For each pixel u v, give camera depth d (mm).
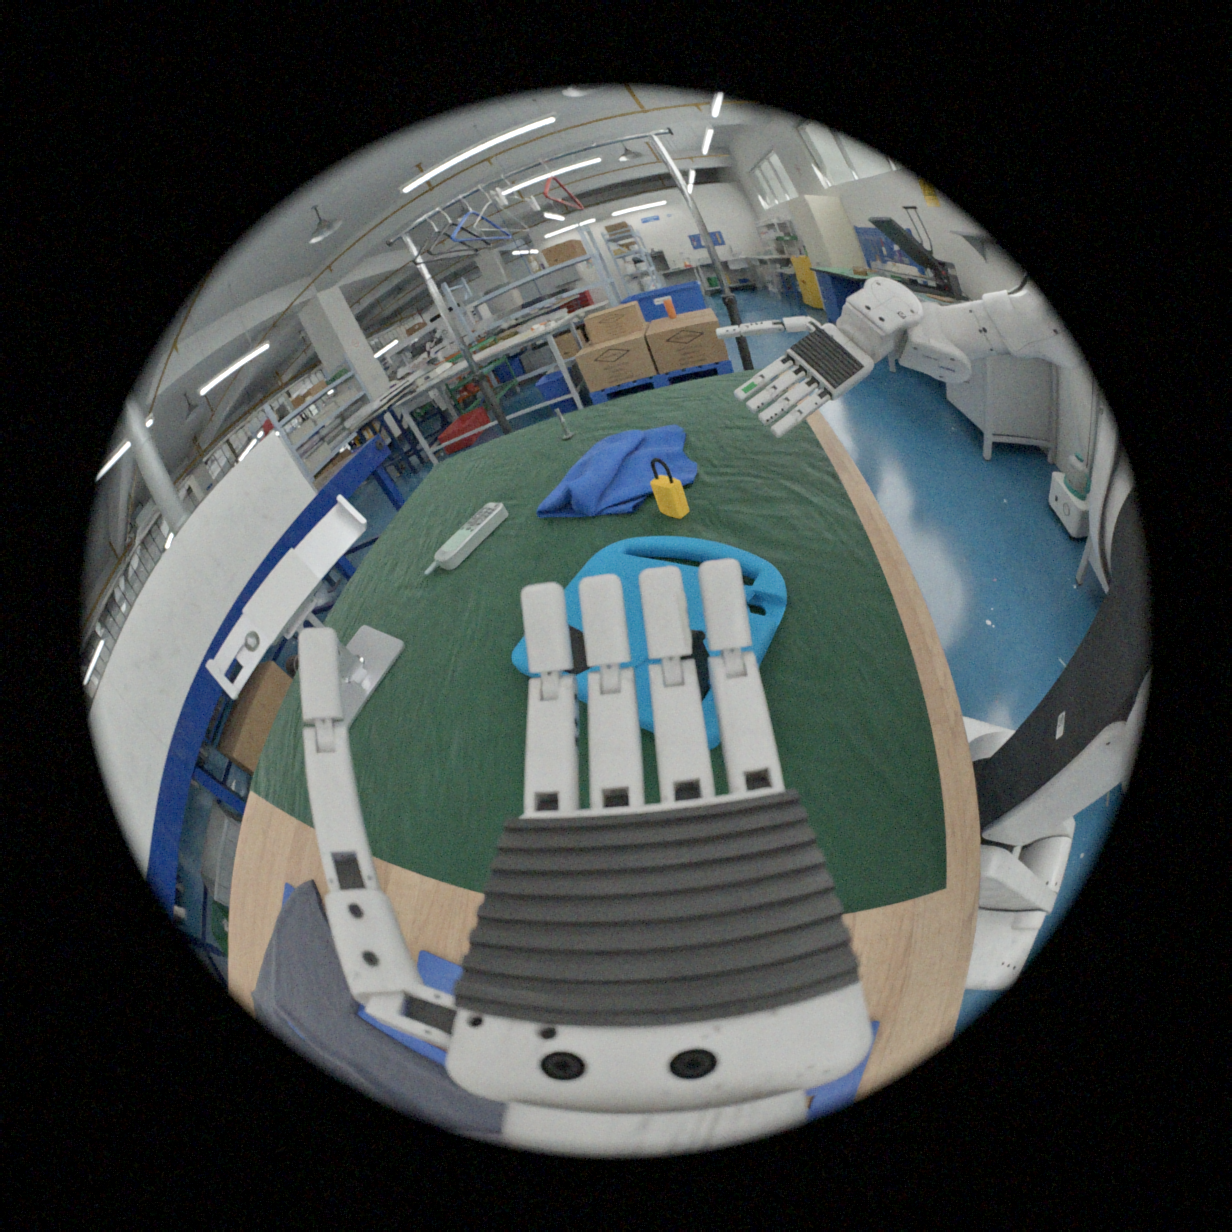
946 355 305
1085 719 131
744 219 5619
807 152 1607
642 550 456
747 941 58
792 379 399
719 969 53
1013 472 1319
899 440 1763
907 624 299
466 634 488
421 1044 165
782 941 56
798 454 504
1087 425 683
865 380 2336
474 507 728
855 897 190
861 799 232
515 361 4912
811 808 243
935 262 1160
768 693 311
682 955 58
